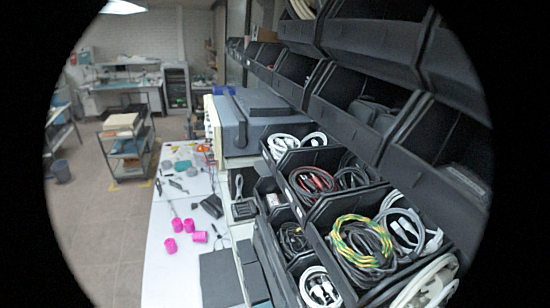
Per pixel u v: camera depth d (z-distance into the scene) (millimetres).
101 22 3485
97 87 3783
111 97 4463
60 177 2357
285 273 485
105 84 3938
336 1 227
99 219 2097
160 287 1018
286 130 590
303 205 424
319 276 475
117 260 1749
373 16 251
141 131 3314
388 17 257
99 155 3116
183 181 1779
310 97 299
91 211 2167
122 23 3699
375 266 266
